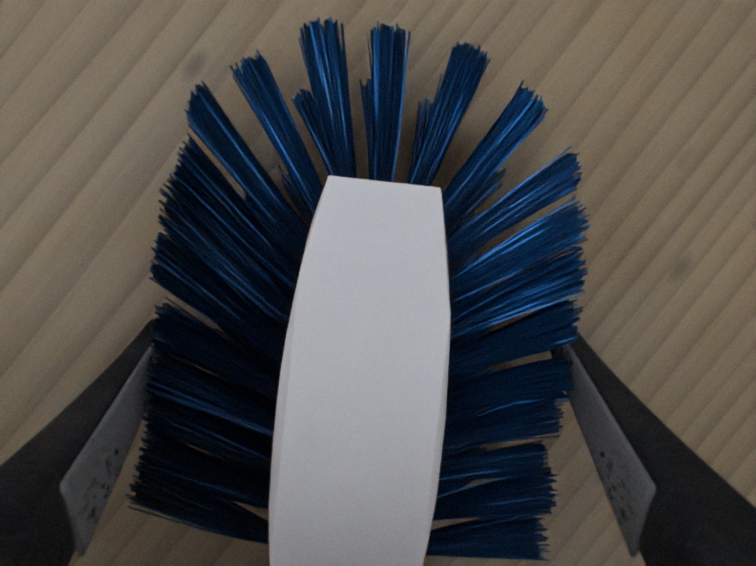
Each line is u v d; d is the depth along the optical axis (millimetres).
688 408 162
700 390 161
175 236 119
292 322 115
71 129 147
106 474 105
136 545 155
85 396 111
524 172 155
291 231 119
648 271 158
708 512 87
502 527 125
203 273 118
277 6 148
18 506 86
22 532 84
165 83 148
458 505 124
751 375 162
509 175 155
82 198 148
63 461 96
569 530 162
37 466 93
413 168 131
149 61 147
